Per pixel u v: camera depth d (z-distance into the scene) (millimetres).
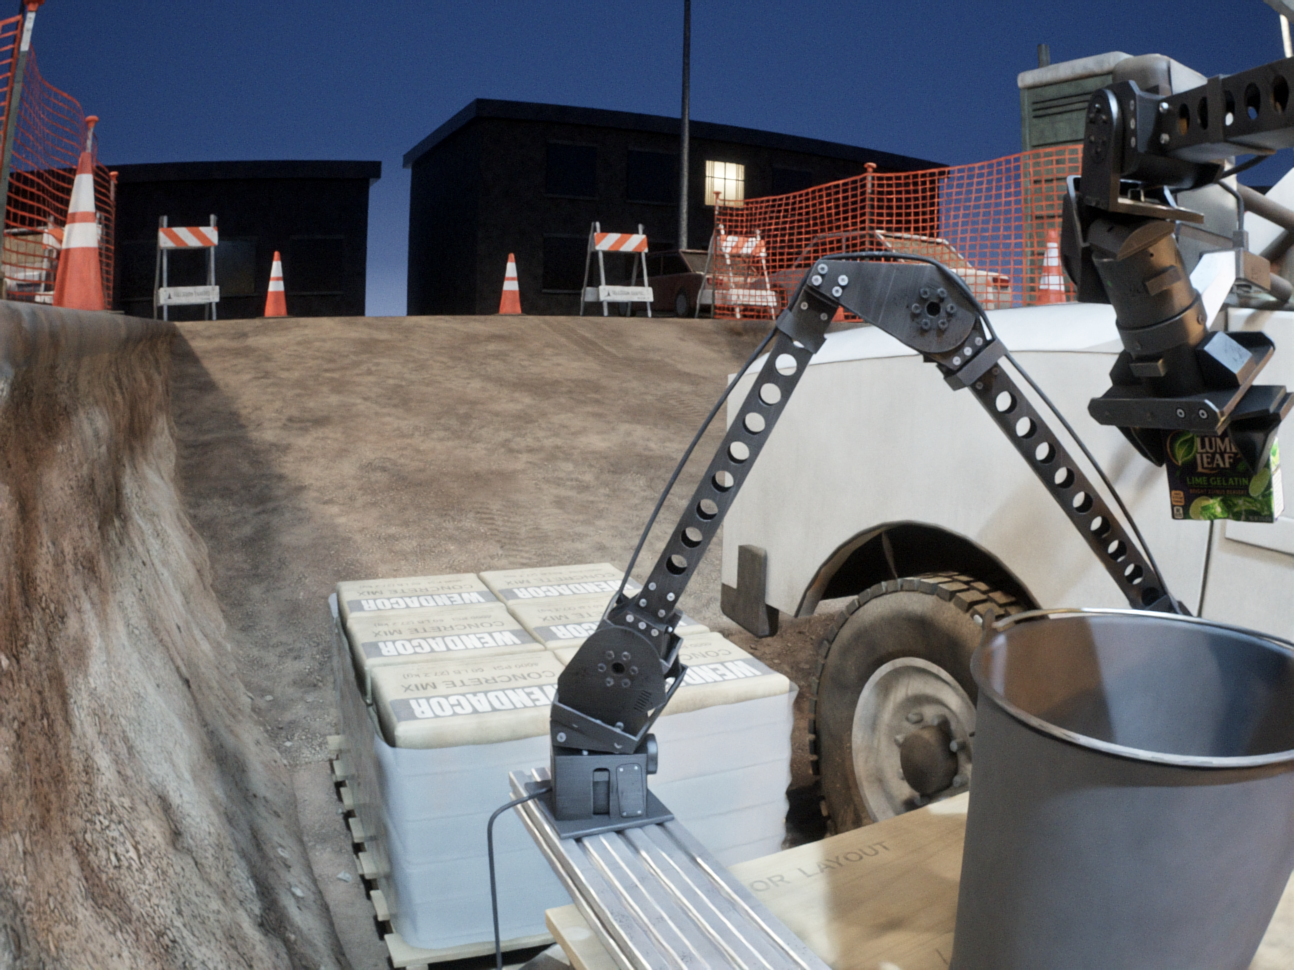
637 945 657
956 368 738
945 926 732
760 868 843
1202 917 473
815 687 2257
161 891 1117
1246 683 654
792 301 797
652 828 841
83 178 3269
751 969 628
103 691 1357
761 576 2415
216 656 2909
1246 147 381
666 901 720
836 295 736
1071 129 6656
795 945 657
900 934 725
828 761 2198
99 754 1220
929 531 2649
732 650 2081
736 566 2549
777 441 2348
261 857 1771
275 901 1626
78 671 1268
